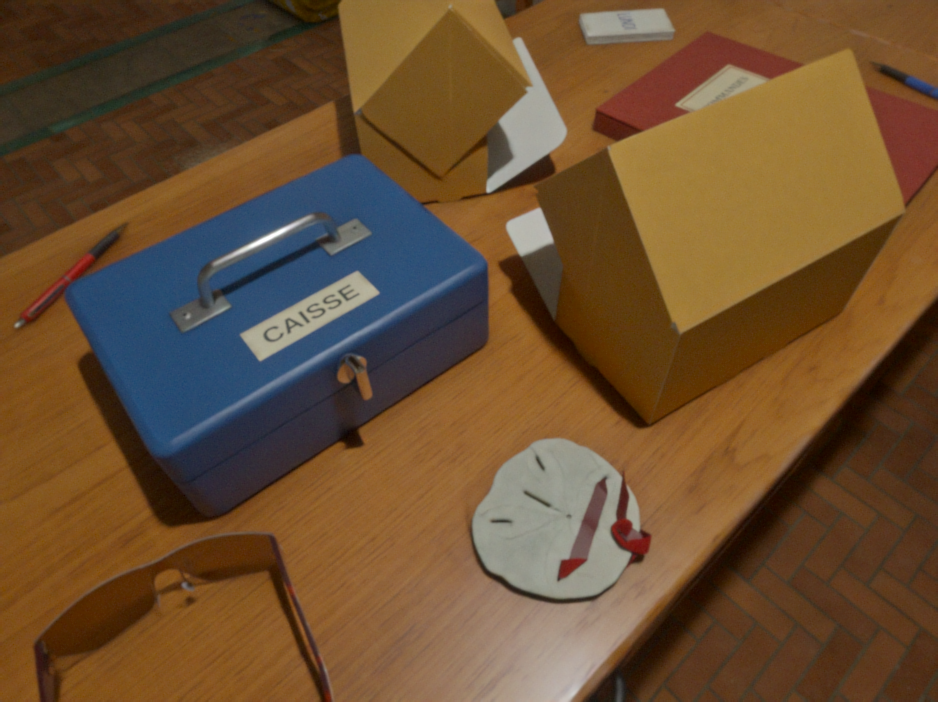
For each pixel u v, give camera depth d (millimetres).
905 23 833
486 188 634
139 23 2920
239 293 443
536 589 393
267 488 451
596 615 392
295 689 371
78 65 2699
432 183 617
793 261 416
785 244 414
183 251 471
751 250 405
